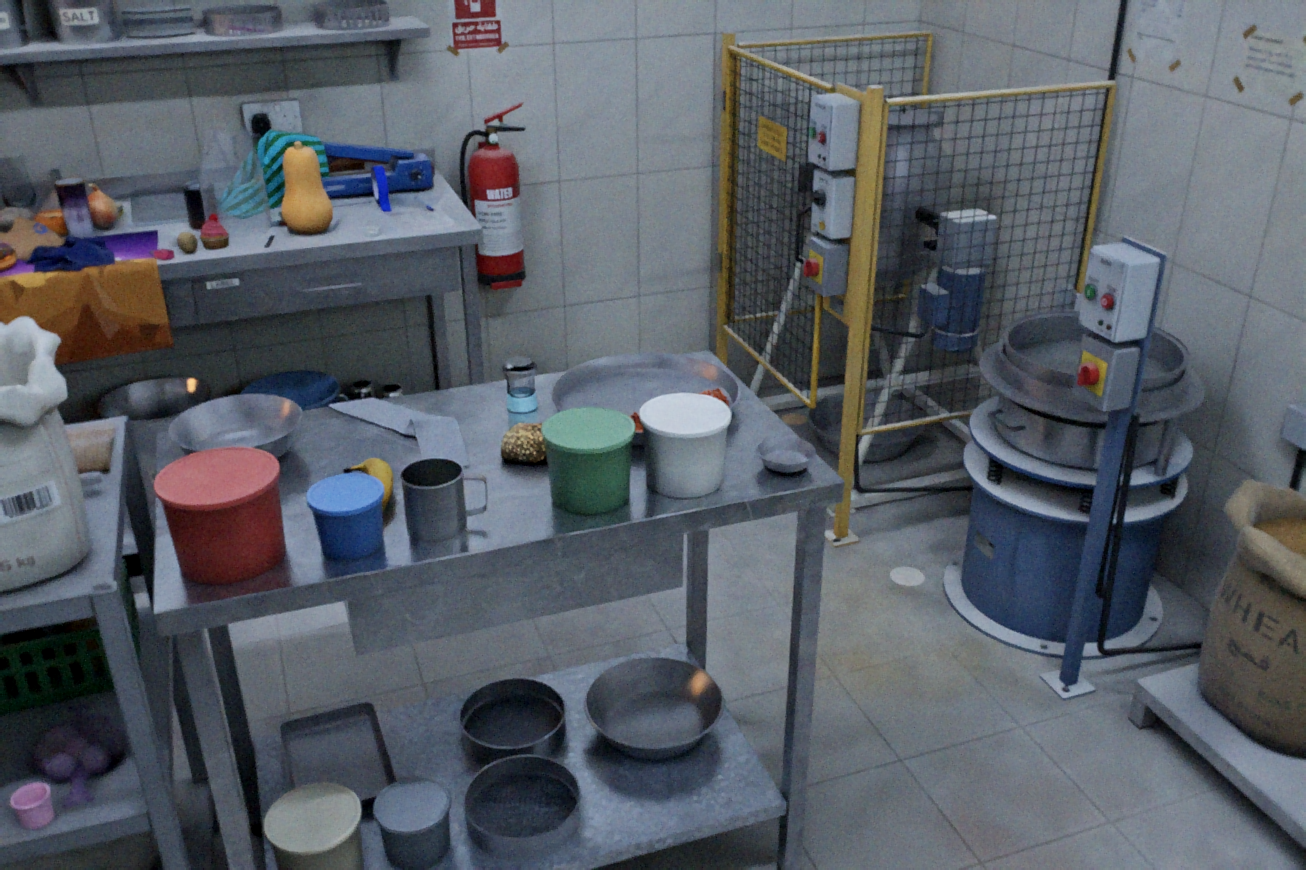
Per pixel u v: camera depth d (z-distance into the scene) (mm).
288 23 3126
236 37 2925
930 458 3711
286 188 2835
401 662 2821
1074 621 2648
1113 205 3080
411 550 1667
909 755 2532
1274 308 2646
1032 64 3293
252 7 3073
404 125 3372
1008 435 2783
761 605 3020
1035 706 2669
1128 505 2718
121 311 2714
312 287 2880
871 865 2265
